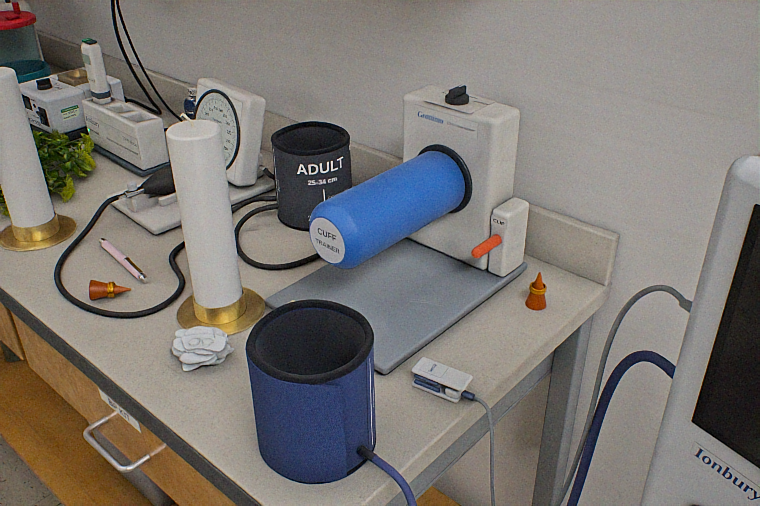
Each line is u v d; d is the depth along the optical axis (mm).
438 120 927
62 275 1016
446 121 919
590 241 970
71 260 1050
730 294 361
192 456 744
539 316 926
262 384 649
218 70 1431
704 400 394
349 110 1223
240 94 1151
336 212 807
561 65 925
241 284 994
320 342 748
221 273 880
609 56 877
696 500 423
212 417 776
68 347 883
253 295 967
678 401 412
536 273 1012
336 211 807
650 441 1070
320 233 829
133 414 818
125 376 833
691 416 407
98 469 1492
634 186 923
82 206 1194
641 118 881
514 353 863
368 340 669
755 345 357
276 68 1308
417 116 948
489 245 923
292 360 752
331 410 646
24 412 1636
